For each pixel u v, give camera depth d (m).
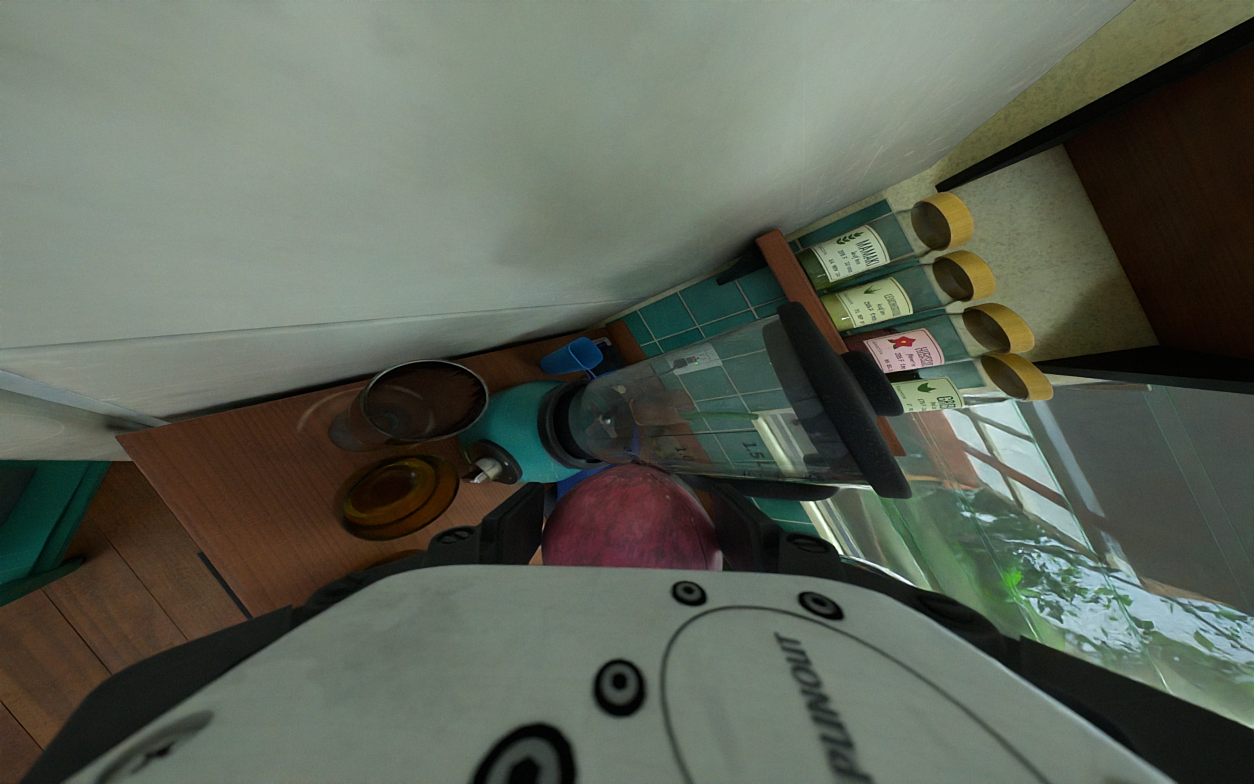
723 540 0.098
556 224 0.128
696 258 0.307
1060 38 0.123
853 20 0.076
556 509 0.107
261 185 0.064
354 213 0.081
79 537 0.535
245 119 0.051
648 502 0.096
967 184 0.314
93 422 0.171
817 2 0.068
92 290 0.075
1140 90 0.188
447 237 0.108
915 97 0.129
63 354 0.096
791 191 0.198
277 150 0.058
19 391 0.123
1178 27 0.229
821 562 0.059
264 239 0.079
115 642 0.520
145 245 0.068
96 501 0.560
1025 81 0.155
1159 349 0.281
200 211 0.065
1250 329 0.223
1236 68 0.171
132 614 0.540
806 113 0.111
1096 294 0.297
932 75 0.116
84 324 0.086
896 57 0.097
